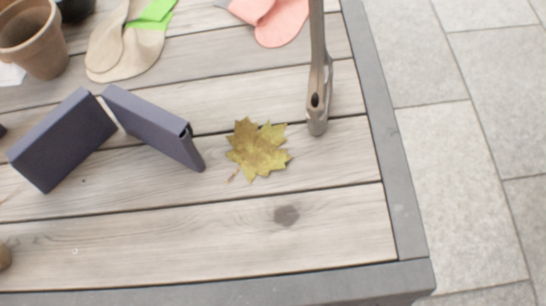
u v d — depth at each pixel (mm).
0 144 600
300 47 609
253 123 539
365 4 1666
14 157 476
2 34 608
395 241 456
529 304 1045
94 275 481
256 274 458
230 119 563
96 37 673
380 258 448
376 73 568
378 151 511
